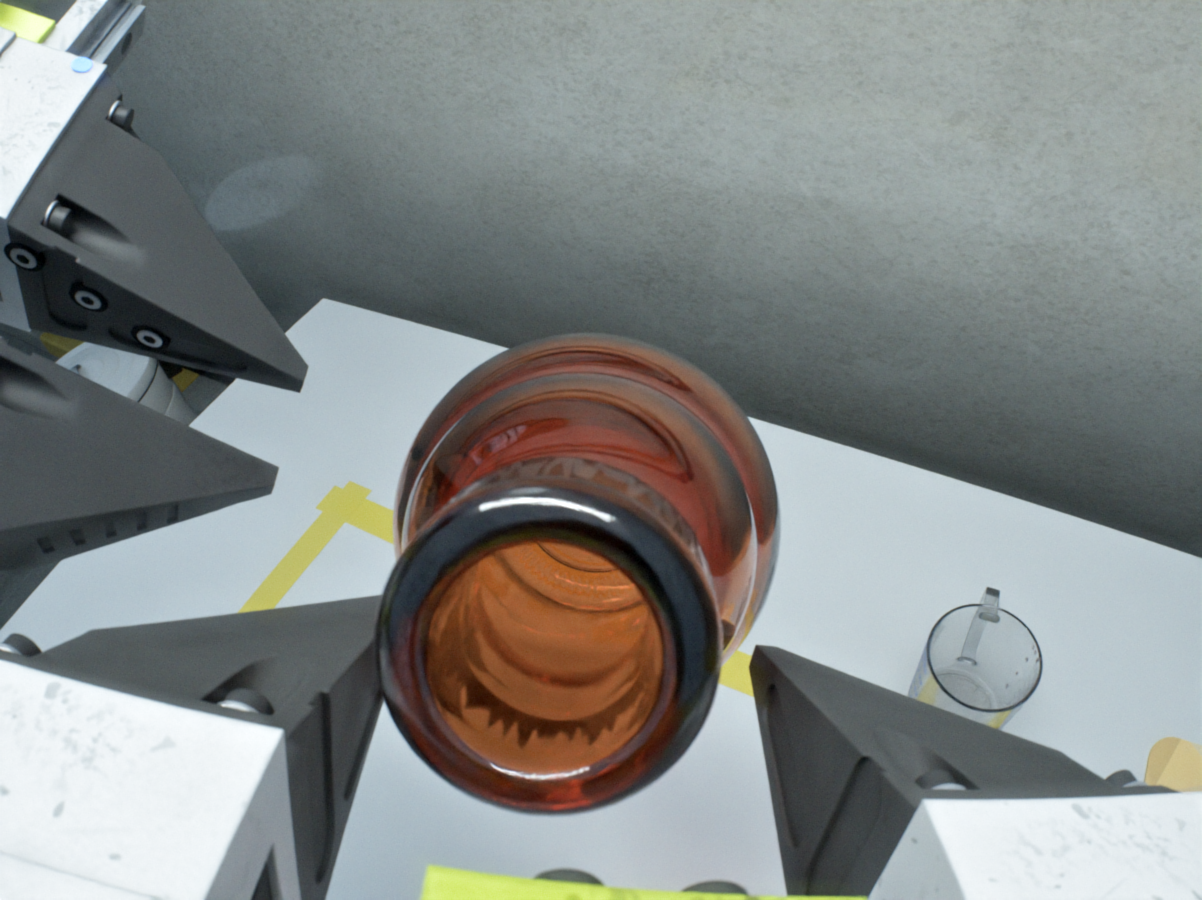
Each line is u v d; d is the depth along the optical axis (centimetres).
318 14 70.6
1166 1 38.4
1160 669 45.8
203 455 13.2
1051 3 42.5
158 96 92.8
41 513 10.6
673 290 82.2
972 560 53.9
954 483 58.7
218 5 74.8
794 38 53.5
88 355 133.8
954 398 76.2
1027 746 9.2
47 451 10.9
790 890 9.6
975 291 63.9
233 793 5.6
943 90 51.2
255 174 98.1
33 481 10.6
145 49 85.8
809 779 9.9
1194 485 69.2
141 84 92.2
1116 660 46.9
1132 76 43.1
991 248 59.6
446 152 79.4
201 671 7.7
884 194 60.6
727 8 53.9
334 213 97.9
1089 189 51.2
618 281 85.0
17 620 59.7
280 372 14.9
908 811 7.2
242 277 14.6
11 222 11.0
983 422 77.3
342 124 82.4
